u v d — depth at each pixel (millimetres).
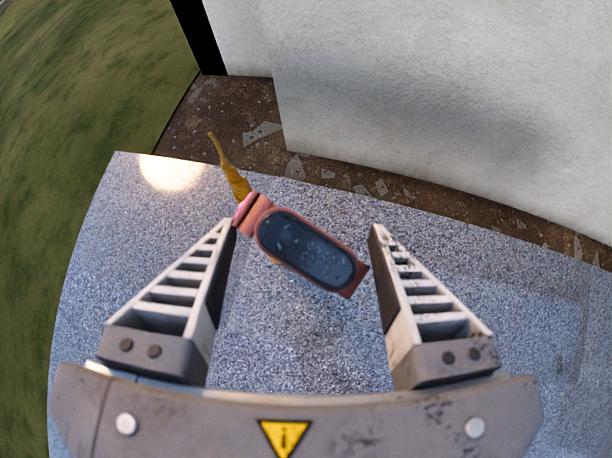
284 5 581
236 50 1343
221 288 104
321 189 397
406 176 1286
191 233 390
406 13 515
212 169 420
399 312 88
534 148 763
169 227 396
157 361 65
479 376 71
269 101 1476
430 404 54
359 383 317
